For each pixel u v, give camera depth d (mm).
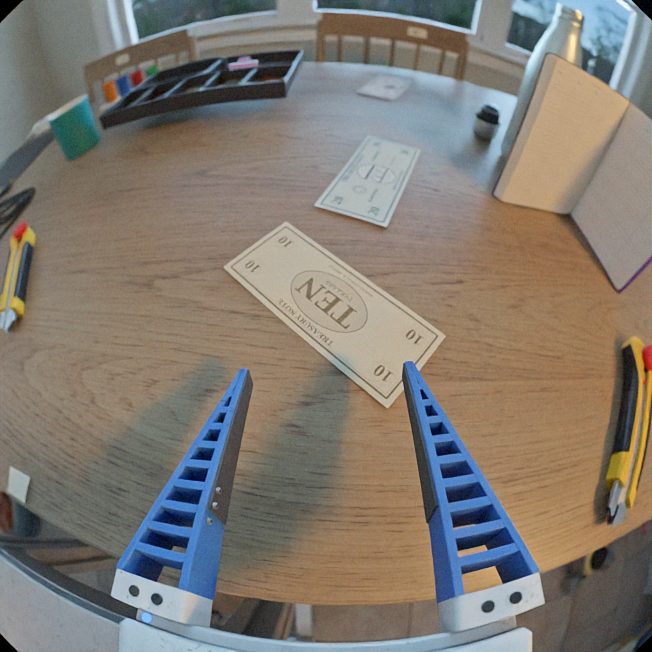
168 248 246
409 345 204
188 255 242
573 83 147
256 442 175
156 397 185
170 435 174
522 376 196
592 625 441
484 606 55
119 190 295
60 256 248
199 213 267
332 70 497
